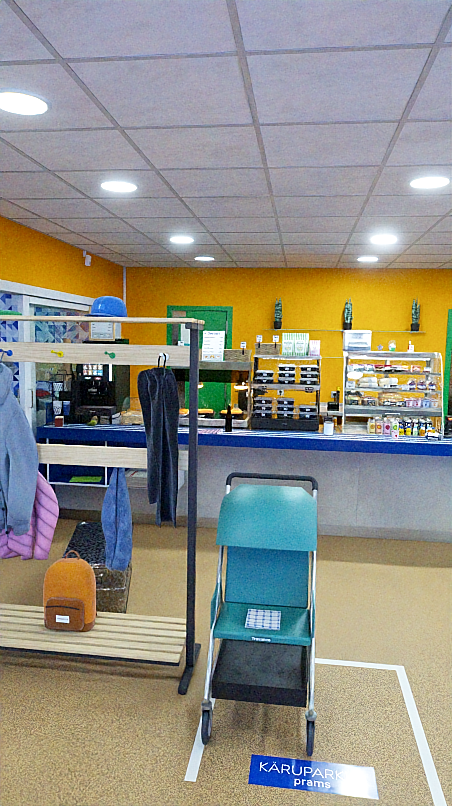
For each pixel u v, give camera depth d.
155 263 6.912
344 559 4.496
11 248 4.489
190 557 2.850
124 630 2.984
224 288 7.163
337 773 2.266
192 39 1.715
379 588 3.980
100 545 3.742
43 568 4.202
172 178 3.214
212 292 7.188
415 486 4.906
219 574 2.643
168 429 2.708
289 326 7.113
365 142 2.569
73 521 5.280
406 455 4.887
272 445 4.710
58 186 3.437
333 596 3.840
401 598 3.831
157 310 7.303
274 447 4.709
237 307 7.169
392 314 6.939
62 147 2.723
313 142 2.583
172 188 3.413
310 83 1.992
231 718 2.583
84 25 1.650
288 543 2.459
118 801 2.109
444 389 6.948
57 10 1.577
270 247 5.538
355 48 1.740
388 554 4.622
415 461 4.883
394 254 5.790
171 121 2.368
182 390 7.388
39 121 2.398
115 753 2.351
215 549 4.652
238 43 1.725
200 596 3.799
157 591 3.860
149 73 1.942
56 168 3.068
